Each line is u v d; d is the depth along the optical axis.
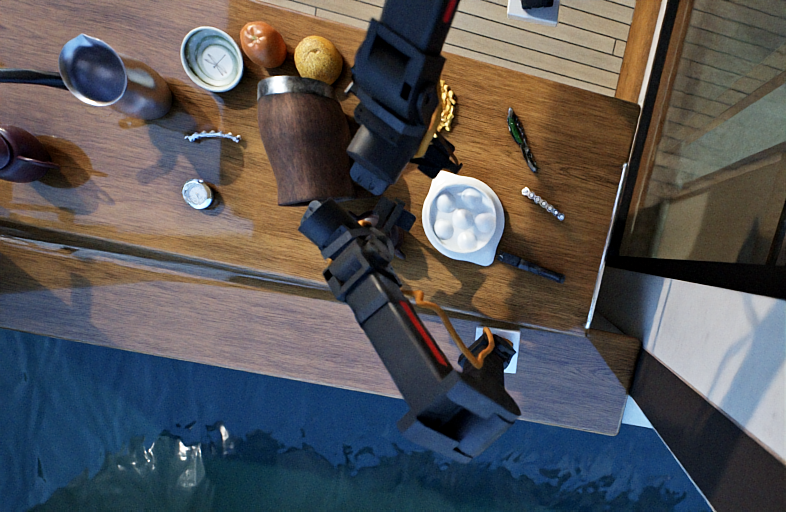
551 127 0.812
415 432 0.452
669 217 1.666
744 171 1.131
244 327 0.907
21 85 0.735
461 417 0.500
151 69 0.711
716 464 0.579
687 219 1.472
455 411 0.495
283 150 0.675
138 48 0.736
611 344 0.975
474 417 0.495
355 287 0.532
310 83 0.673
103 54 0.683
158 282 0.875
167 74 0.747
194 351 0.910
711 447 0.601
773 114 1.654
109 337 0.891
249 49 0.708
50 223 0.784
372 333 0.504
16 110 0.742
